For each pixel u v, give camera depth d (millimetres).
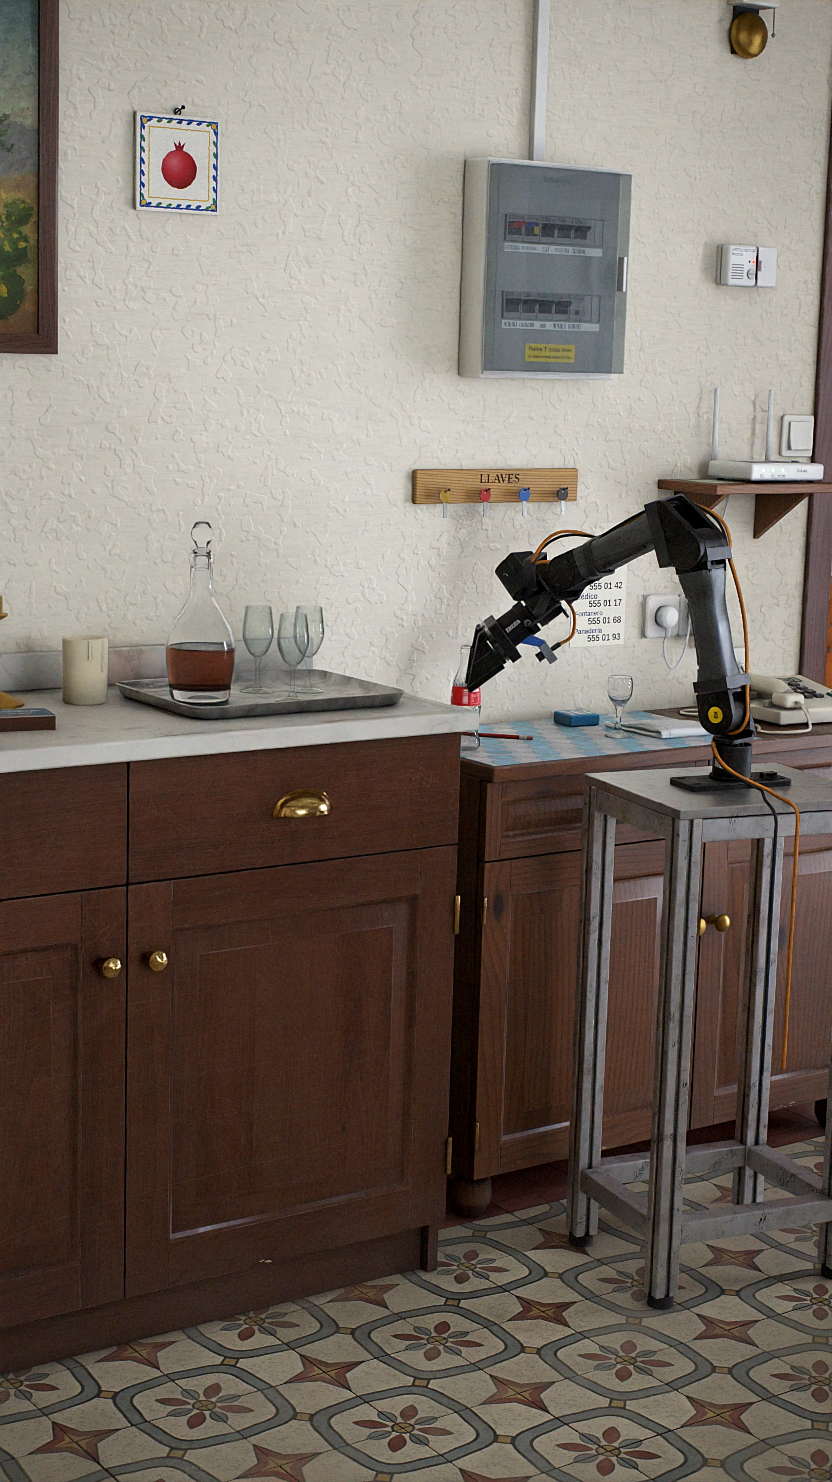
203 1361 3260
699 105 4110
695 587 3516
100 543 3548
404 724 3347
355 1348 3317
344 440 3780
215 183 3554
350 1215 3462
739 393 4275
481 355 3838
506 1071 3768
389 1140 3486
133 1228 3238
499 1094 3756
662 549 3527
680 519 3505
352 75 3680
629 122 4023
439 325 3855
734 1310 3489
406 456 3858
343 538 3810
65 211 3427
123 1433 3038
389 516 3857
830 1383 3248
